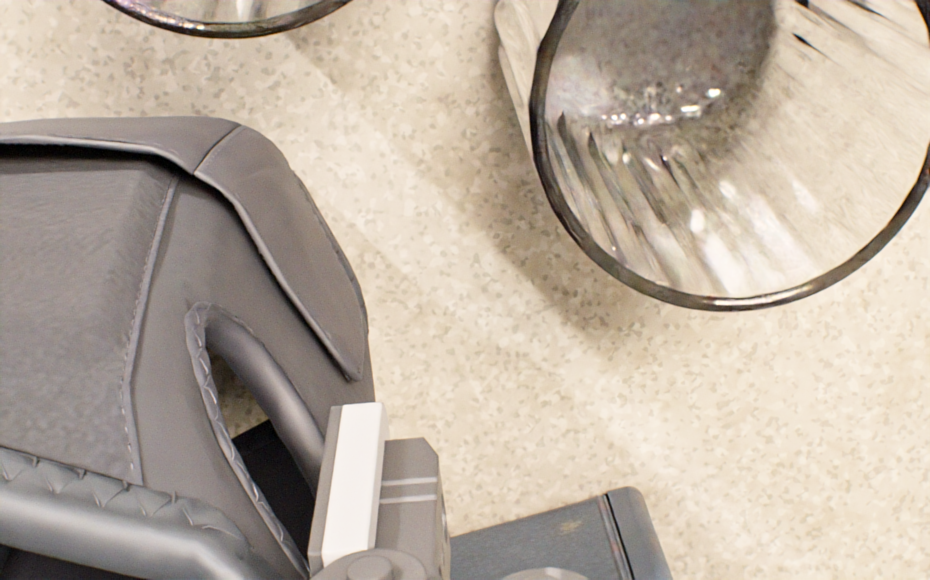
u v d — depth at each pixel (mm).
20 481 215
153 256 259
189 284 257
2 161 294
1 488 214
